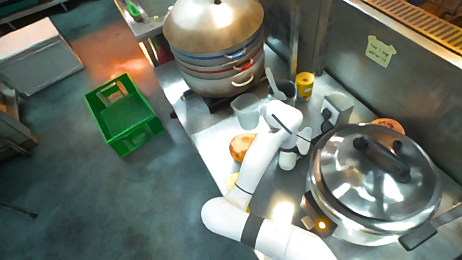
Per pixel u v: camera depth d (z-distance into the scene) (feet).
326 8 3.274
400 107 3.262
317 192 2.422
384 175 2.181
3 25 11.636
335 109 3.367
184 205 6.026
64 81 9.023
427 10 3.880
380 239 2.368
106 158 7.026
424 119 3.038
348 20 3.331
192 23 3.728
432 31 2.718
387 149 2.140
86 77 8.987
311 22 4.001
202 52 3.737
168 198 6.170
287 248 1.973
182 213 5.928
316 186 2.445
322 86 4.065
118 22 10.629
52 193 6.651
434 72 2.666
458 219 2.828
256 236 2.091
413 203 2.139
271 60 5.364
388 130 2.570
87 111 8.085
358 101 3.823
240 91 4.543
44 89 8.926
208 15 3.704
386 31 2.922
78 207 6.343
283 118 2.298
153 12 6.984
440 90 2.702
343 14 3.357
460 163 2.913
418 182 2.170
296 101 3.970
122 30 10.273
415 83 2.915
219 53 3.781
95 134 7.536
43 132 7.843
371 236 2.314
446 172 3.132
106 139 6.408
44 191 6.715
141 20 5.448
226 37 3.688
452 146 2.894
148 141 7.153
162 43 5.914
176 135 7.141
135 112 7.800
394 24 2.856
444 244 2.719
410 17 2.883
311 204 2.581
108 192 6.459
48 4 10.955
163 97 7.986
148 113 7.684
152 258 5.481
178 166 6.607
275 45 5.380
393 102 3.322
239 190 2.479
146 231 5.808
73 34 10.573
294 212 3.080
